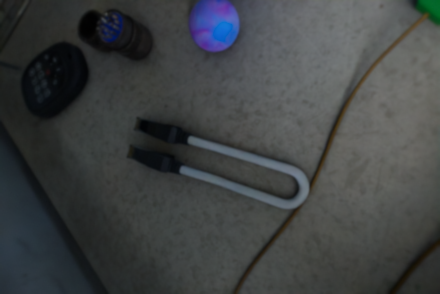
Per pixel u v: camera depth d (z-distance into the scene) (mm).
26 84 268
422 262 152
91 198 249
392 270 157
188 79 215
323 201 173
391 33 163
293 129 182
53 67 254
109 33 204
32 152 284
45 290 223
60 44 253
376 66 165
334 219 170
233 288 193
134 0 240
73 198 258
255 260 186
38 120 283
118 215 236
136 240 228
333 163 172
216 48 185
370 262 162
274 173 186
